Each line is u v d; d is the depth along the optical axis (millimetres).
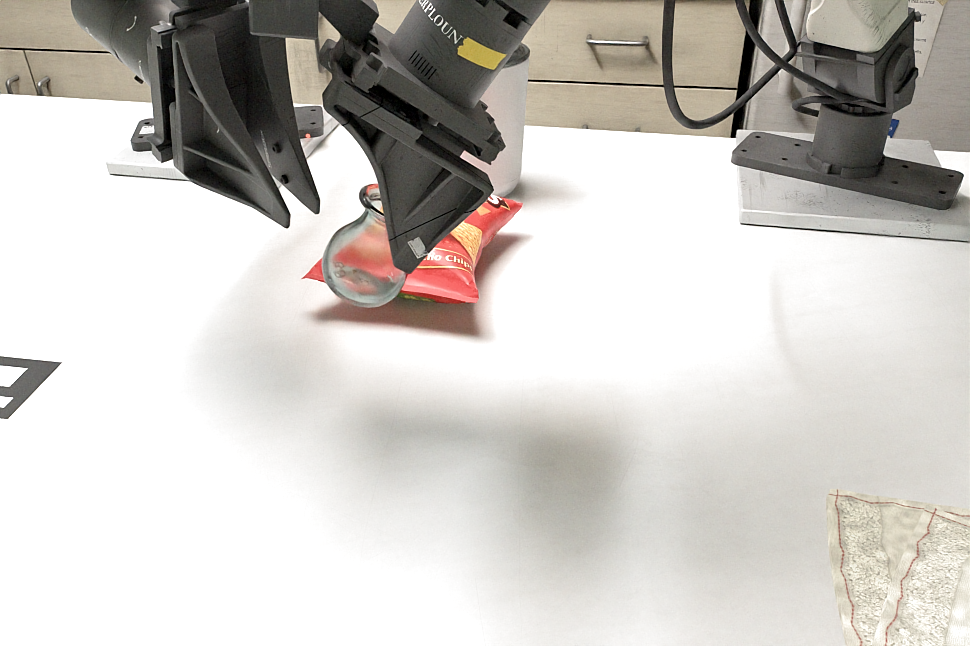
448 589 459
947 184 782
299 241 775
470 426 565
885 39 702
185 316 680
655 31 1552
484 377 607
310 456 545
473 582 462
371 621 443
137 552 485
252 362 628
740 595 451
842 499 498
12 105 1079
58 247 776
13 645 437
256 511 508
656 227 781
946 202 760
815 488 513
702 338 639
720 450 541
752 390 589
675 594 453
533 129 976
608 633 434
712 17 1521
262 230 794
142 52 533
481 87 462
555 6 1561
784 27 728
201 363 628
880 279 700
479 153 470
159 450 553
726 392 587
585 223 790
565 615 444
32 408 590
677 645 428
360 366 621
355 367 620
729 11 1510
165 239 784
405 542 486
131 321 676
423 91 441
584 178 868
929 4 1397
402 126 440
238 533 494
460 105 462
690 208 810
